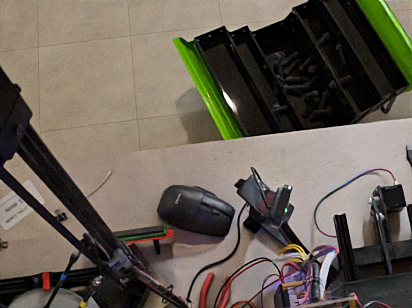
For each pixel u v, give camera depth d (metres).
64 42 1.972
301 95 2.010
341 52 1.938
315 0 1.938
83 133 1.885
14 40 1.954
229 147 1.132
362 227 1.116
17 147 0.382
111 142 1.887
